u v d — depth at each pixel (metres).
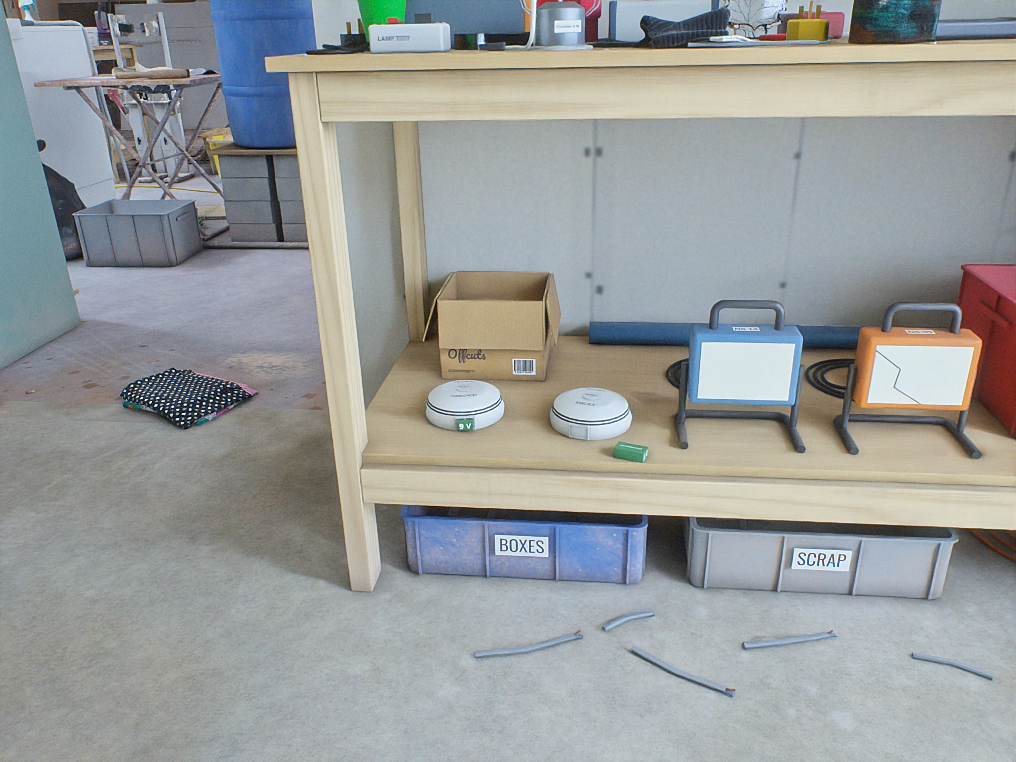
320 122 1.080
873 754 1.060
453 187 1.696
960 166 1.574
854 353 1.648
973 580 1.383
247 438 1.922
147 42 5.306
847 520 1.233
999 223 1.608
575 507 1.276
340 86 1.059
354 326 1.249
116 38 5.006
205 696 1.177
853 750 1.067
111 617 1.341
